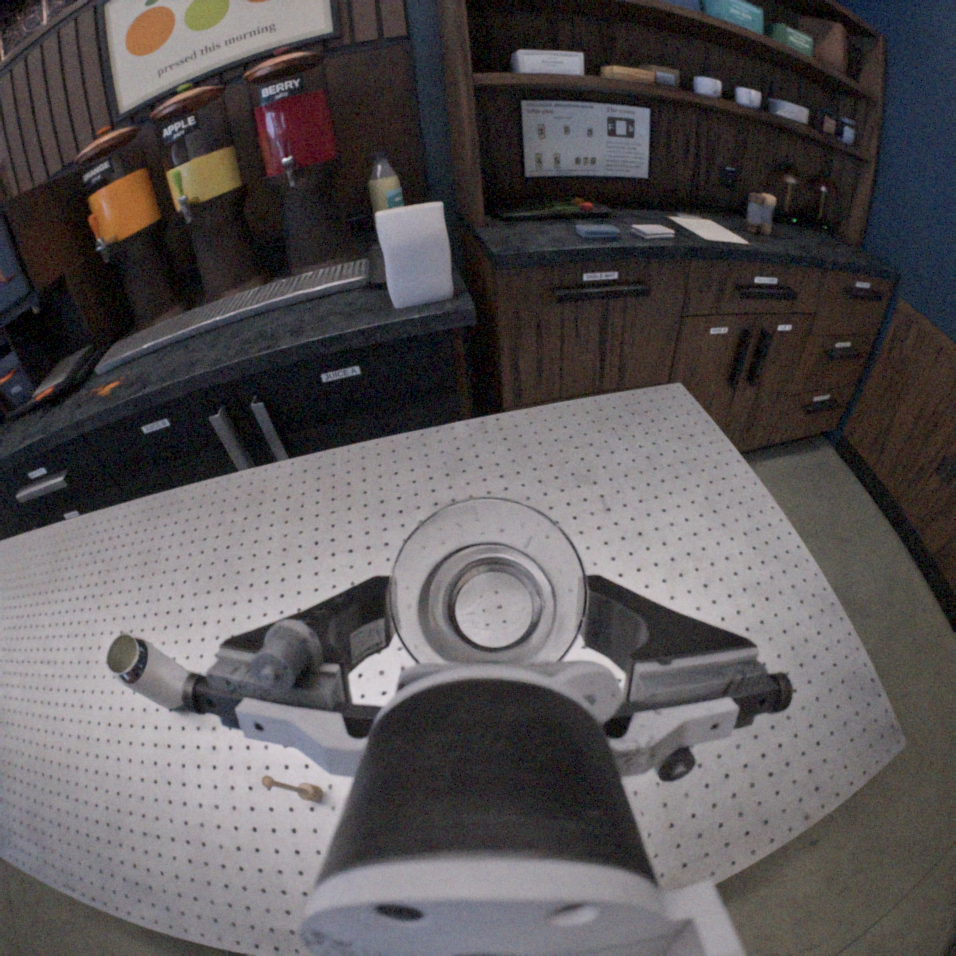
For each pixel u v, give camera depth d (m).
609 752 0.073
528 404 1.168
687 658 0.111
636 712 0.099
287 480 0.683
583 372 1.123
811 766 0.319
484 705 0.072
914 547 1.173
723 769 0.346
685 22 0.623
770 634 0.443
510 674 0.084
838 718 0.347
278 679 0.096
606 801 0.053
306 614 0.143
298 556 0.580
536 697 0.077
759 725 0.370
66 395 0.734
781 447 1.667
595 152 1.071
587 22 0.740
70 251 0.638
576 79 0.728
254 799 0.352
